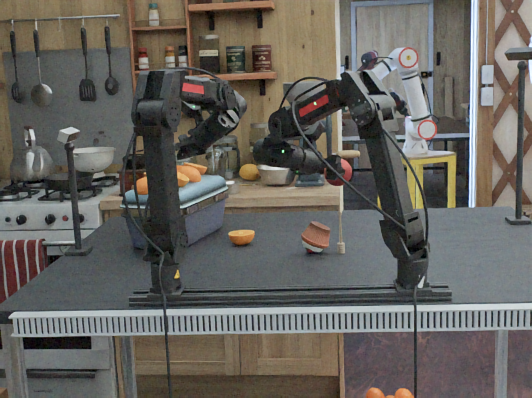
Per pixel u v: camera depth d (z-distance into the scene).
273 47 3.167
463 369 3.183
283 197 2.676
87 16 3.180
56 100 3.304
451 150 8.300
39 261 2.725
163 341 2.883
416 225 1.421
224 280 1.612
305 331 1.404
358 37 8.276
